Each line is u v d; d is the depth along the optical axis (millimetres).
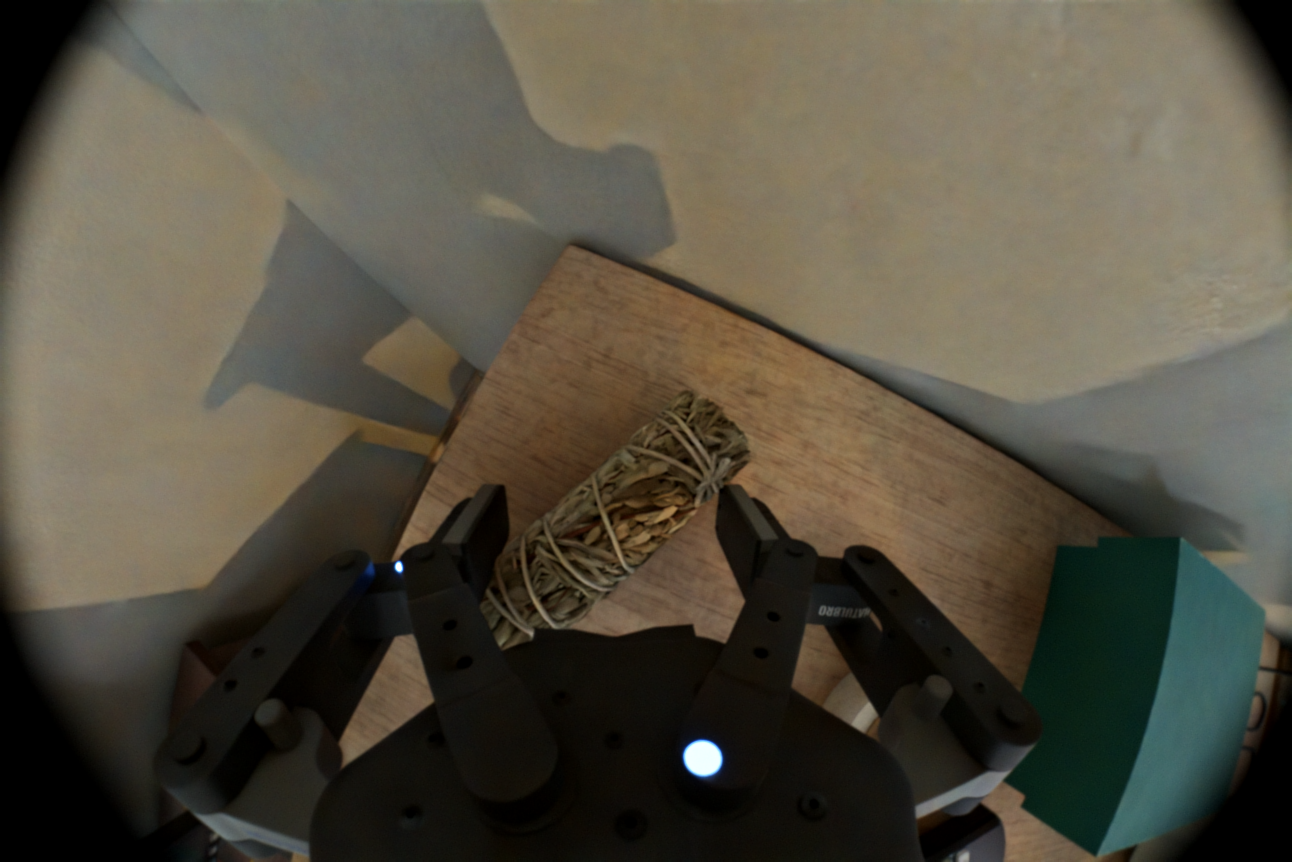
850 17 52
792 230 114
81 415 138
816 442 150
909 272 105
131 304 164
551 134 114
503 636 92
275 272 300
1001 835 84
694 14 63
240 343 288
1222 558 120
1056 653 119
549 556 100
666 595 130
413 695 109
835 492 146
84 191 99
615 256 173
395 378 580
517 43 83
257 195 244
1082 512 155
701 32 67
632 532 103
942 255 93
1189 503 107
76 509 136
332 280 381
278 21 81
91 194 105
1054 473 160
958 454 155
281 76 113
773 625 58
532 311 154
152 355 195
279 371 351
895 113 66
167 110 132
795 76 69
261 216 258
